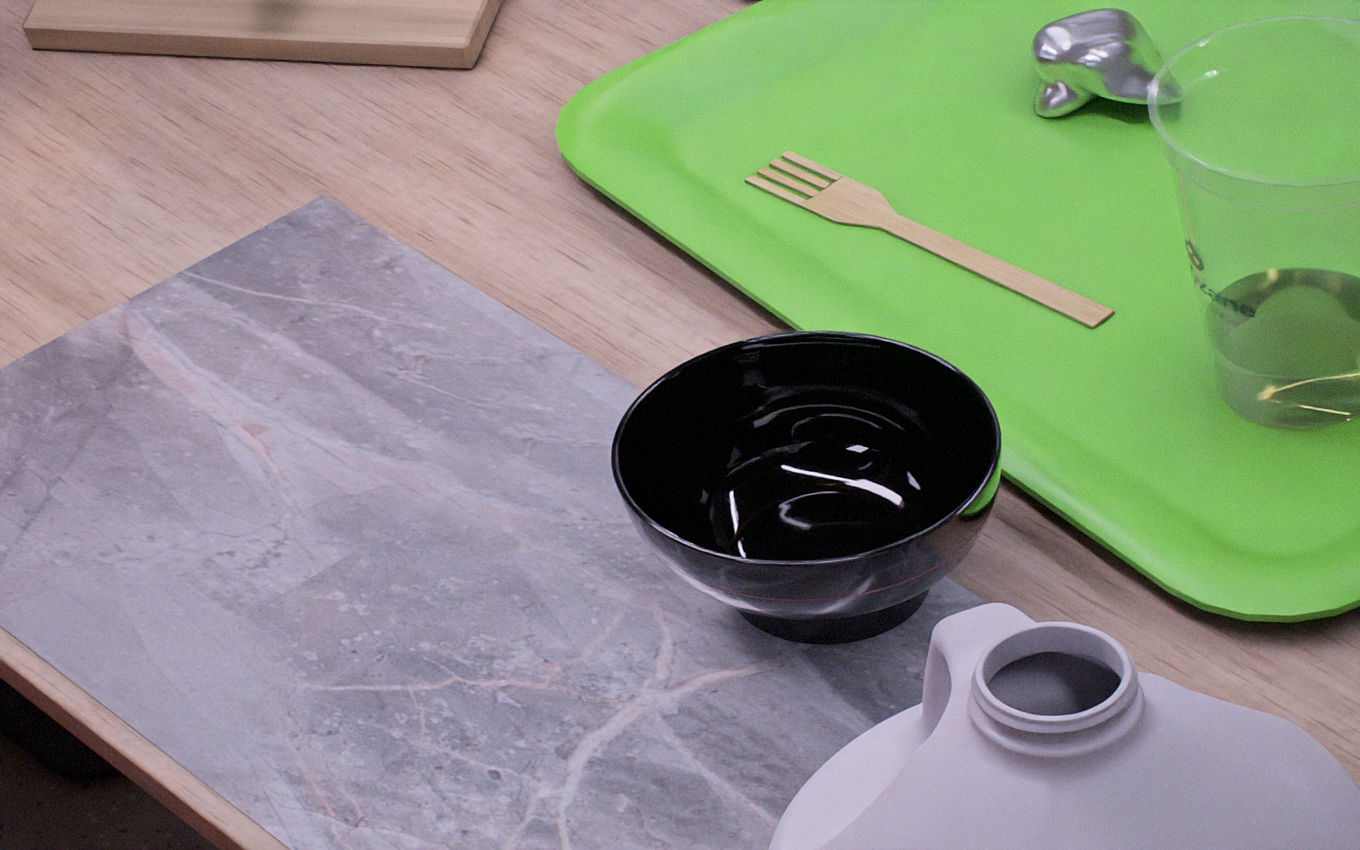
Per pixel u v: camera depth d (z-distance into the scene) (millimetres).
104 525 1344
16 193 1486
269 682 1280
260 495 1347
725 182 1440
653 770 1234
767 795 1221
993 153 1436
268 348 1403
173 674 1288
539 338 1391
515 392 1372
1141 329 1357
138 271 1444
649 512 1251
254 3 1533
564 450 1347
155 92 1523
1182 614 1261
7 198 1484
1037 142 1438
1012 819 901
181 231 1458
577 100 1461
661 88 1466
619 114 1454
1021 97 1459
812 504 1279
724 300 1397
